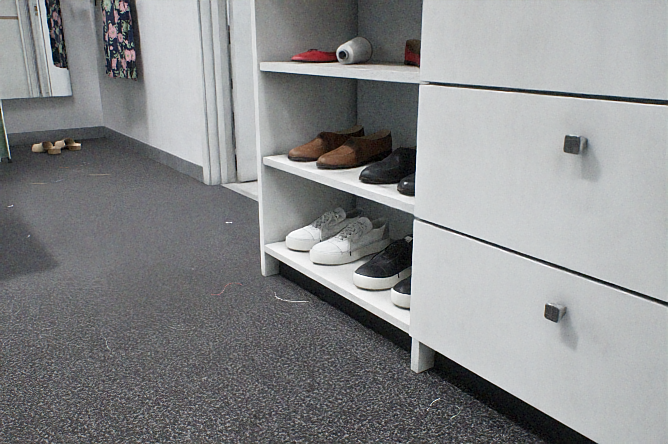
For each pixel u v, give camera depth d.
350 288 1.427
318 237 1.679
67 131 4.099
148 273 1.785
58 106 4.034
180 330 1.436
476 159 0.987
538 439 1.044
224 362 1.294
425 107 1.063
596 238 0.834
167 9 2.909
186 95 2.905
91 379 1.231
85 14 3.993
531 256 0.948
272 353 1.331
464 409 1.129
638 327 0.806
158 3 2.991
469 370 1.189
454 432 1.063
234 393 1.181
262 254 1.747
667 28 0.709
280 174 1.702
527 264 0.940
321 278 1.499
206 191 2.737
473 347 1.071
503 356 1.016
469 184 1.010
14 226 2.234
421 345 1.234
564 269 0.895
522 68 0.884
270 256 1.752
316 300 1.599
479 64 0.947
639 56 0.742
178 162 3.136
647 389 0.811
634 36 0.742
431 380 1.224
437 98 1.035
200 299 1.606
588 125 0.814
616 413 0.857
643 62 0.739
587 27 0.790
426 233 1.119
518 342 0.983
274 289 1.669
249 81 2.772
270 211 1.713
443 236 1.083
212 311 1.536
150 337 1.403
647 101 0.764
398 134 1.673
